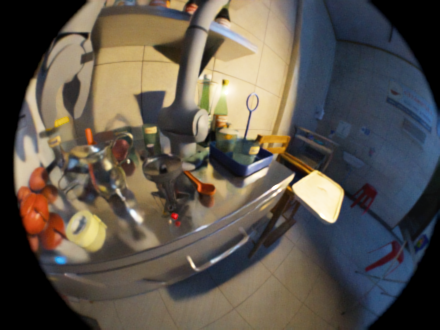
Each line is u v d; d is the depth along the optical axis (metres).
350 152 1.444
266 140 0.613
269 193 0.236
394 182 0.657
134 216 0.122
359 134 1.222
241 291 0.470
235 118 0.621
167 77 0.312
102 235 0.076
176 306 0.308
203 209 0.166
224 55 0.322
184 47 0.135
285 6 0.250
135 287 0.169
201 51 0.151
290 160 0.742
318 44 0.638
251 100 0.615
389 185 0.754
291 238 0.875
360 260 0.465
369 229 0.798
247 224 0.274
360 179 1.310
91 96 0.164
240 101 0.575
